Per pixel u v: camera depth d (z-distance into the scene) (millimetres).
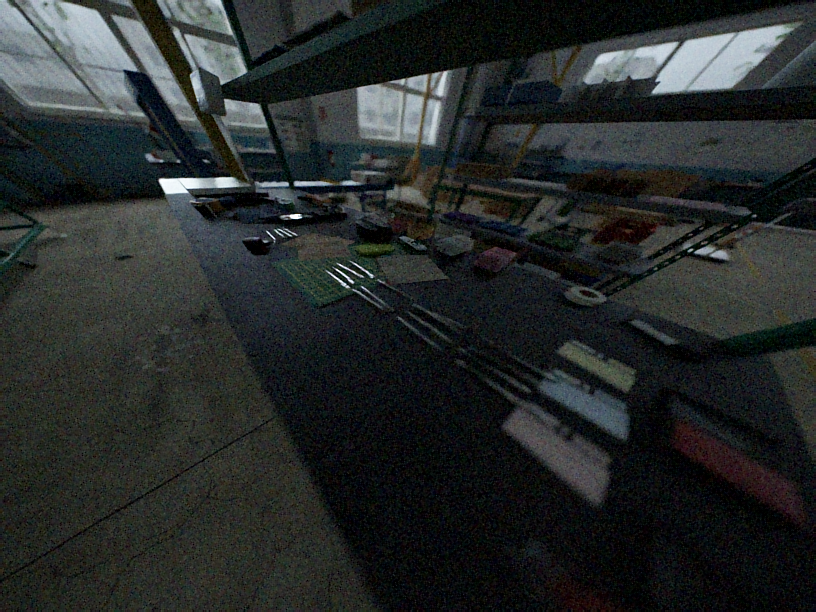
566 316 421
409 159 6534
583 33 281
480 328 378
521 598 149
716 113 816
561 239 1498
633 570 162
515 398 264
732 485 199
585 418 256
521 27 277
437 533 172
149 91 978
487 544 169
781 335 322
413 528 174
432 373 296
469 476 204
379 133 5556
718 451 224
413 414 248
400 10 277
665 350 359
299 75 541
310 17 3267
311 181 2226
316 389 267
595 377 306
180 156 1632
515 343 352
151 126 2279
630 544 173
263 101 945
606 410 264
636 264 1237
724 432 249
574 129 5896
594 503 191
